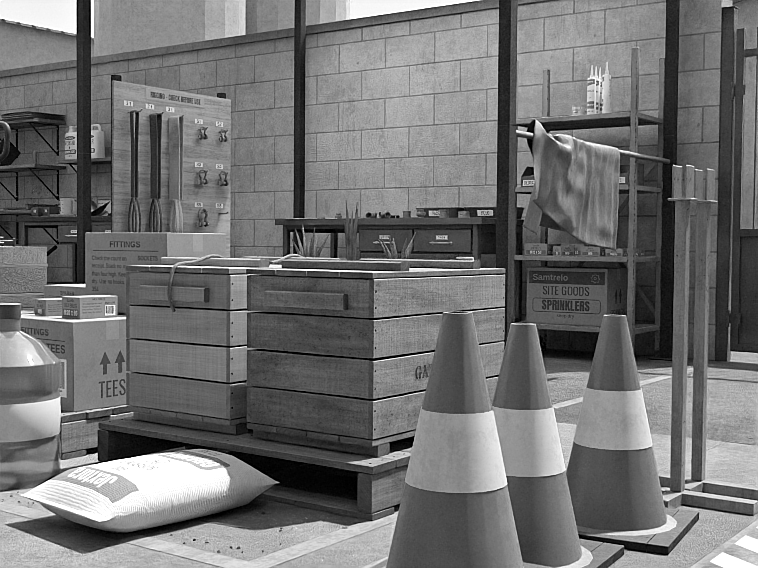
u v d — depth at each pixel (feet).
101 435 10.147
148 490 7.830
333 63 25.236
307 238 25.842
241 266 9.901
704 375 9.341
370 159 24.672
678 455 8.942
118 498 7.666
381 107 24.451
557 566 6.904
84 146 20.209
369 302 8.517
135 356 10.163
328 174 25.410
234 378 9.484
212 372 9.566
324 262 9.315
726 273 19.942
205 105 22.684
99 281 12.253
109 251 12.150
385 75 24.362
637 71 19.010
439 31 23.478
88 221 20.336
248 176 26.924
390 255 16.265
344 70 25.049
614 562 7.281
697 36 20.116
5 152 16.665
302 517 8.405
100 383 10.996
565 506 7.052
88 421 10.767
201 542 7.684
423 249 21.216
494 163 22.752
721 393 15.661
